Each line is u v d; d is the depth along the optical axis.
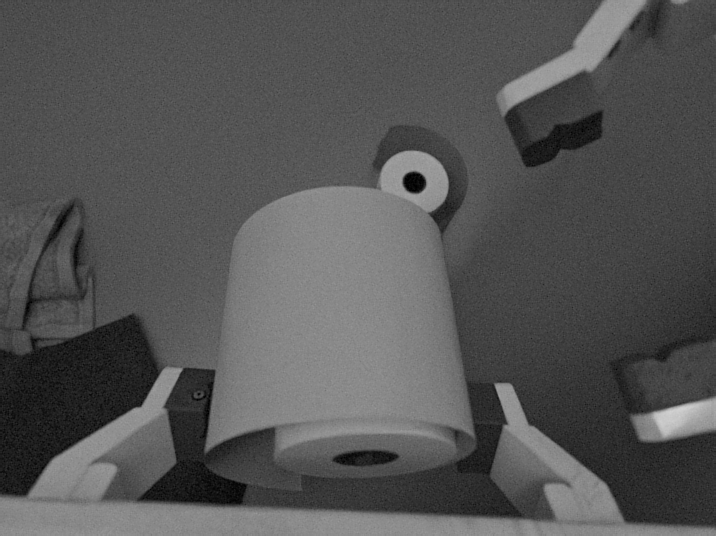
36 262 0.299
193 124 0.355
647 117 0.386
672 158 0.379
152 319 0.321
